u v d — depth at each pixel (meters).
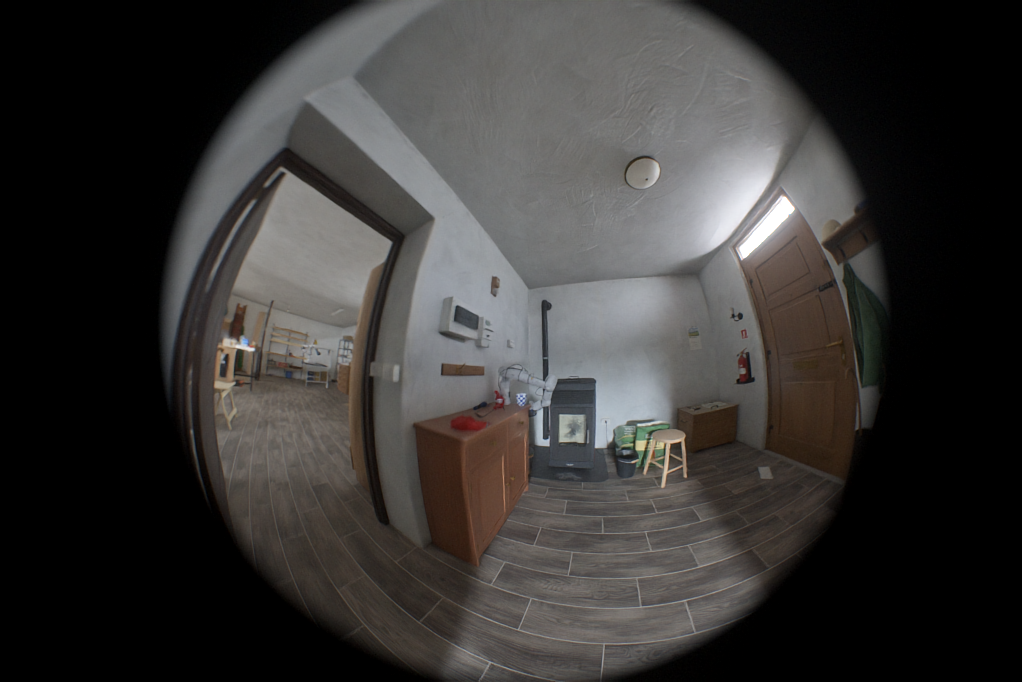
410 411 0.724
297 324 3.657
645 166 0.762
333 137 0.269
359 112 0.284
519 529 0.733
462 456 0.605
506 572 0.393
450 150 0.776
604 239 1.664
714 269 1.588
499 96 0.481
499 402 1.270
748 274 1.038
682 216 1.129
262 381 1.650
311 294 2.367
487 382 1.470
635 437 1.508
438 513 0.560
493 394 1.546
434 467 0.631
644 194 1.039
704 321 1.866
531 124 0.657
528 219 1.473
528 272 2.404
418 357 0.830
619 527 0.636
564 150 0.819
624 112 0.494
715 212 0.941
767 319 0.837
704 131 0.390
